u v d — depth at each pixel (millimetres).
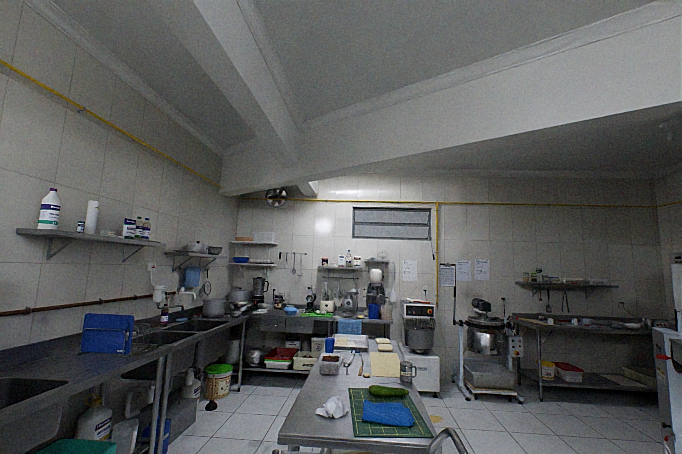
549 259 4333
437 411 3238
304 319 3761
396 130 2620
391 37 2007
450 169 4523
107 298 2354
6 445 1257
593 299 4225
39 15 1818
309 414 1264
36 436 1375
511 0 1705
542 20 1831
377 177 4654
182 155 3262
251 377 4030
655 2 1680
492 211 4473
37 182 1831
